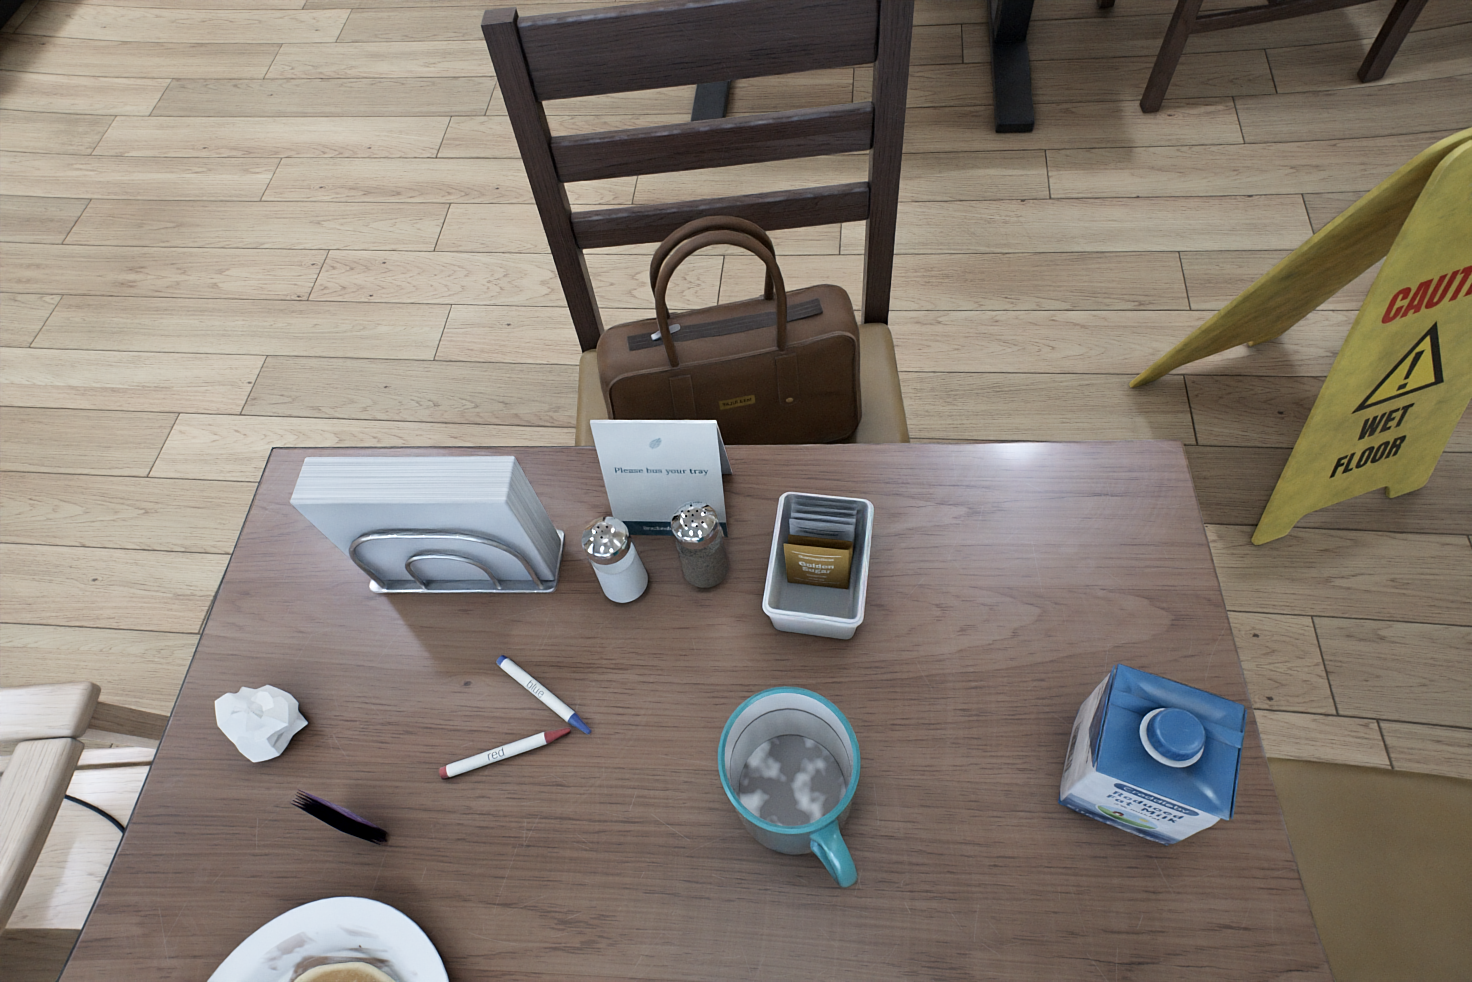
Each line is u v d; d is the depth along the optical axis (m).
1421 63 1.934
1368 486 1.397
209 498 1.683
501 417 1.715
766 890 0.551
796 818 0.565
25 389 1.873
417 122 2.210
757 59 0.906
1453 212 1.047
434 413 1.736
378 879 0.579
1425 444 1.361
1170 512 0.654
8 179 2.233
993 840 0.553
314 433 1.740
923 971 0.522
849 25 0.882
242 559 0.715
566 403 1.717
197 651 0.677
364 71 2.341
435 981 0.531
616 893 0.559
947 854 0.552
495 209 2.022
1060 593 0.630
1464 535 1.404
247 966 0.548
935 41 2.165
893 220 1.052
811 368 0.915
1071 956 0.518
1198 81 1.993
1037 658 0.608
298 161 2.177
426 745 0.621
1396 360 1.203
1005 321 1.708
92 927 0.584
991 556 0.650
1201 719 0.489
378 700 0.642
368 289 1.929
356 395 1.779
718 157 0.990
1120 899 0.531
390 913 0.553
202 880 0.590
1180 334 1.650
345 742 0.628
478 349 1.811
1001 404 1.612
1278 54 2.006
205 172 2.189
